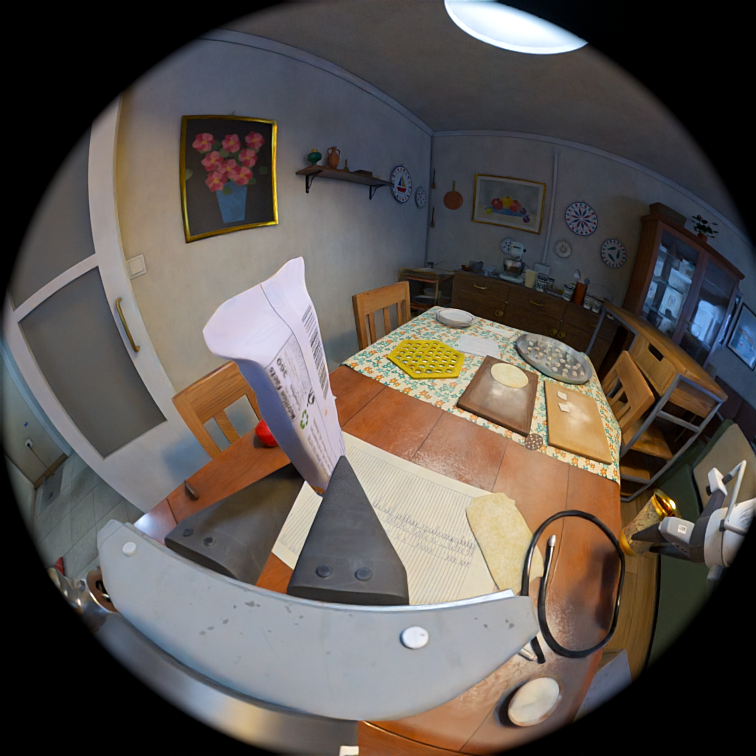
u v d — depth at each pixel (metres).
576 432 0.470
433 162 1.682
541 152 1.071
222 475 0.381
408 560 0.286
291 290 0.073
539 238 1.592
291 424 0.072
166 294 0.609
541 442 0.471
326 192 1.048
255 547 0.057
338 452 0.135
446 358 0.763
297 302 0.075
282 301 0.066
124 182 0.224
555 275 1.681
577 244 1.390
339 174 0.943
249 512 0.068
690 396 0.413
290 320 0.068
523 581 0.224
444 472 0.426
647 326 0.804
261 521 0.067
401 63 0.450
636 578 0.410
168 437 0.643
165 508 0.281
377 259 1.717
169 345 0.694
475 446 0.477
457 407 0.581
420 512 0.357
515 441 0.483
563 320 1.517
